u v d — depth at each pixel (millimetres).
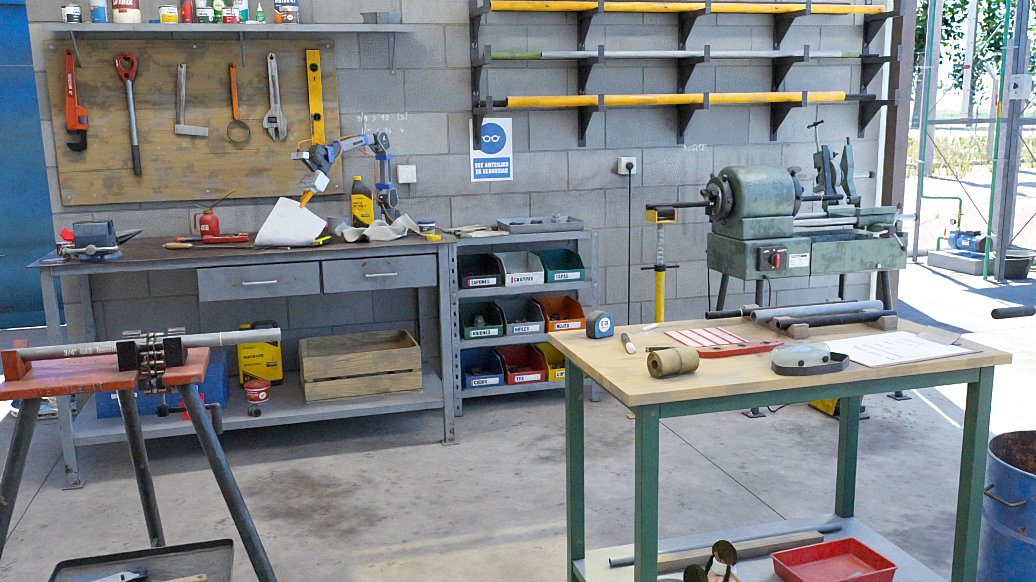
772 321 2287
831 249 4089
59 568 1970
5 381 1681
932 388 4403
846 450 2553
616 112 4417
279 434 3958
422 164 4214
